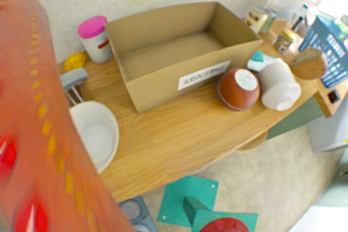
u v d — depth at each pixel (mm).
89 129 294
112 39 316
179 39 431
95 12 310
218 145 313
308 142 1305
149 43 394
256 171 1158
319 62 302
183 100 350
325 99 414
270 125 343
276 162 1198
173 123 326
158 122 324
